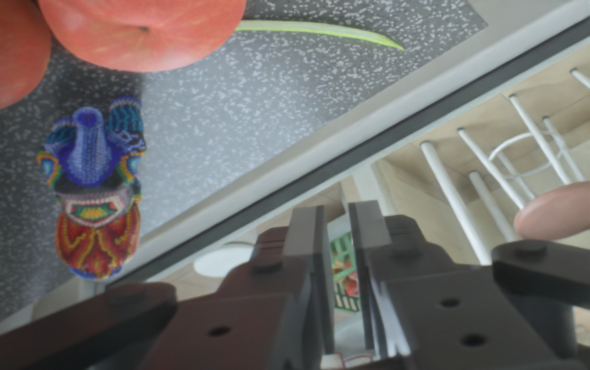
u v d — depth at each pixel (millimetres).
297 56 371
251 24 336
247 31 347
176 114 380
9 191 391
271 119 407
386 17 367
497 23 568
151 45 254
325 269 105
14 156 370
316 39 365
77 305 83
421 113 587
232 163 430
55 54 324
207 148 411
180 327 64
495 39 556
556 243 95
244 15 338
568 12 544
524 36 552
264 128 412
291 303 73
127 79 349
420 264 90
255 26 337
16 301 484
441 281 72
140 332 79
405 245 96
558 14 542
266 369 54
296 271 91
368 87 409
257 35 351
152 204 440
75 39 245
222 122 396
